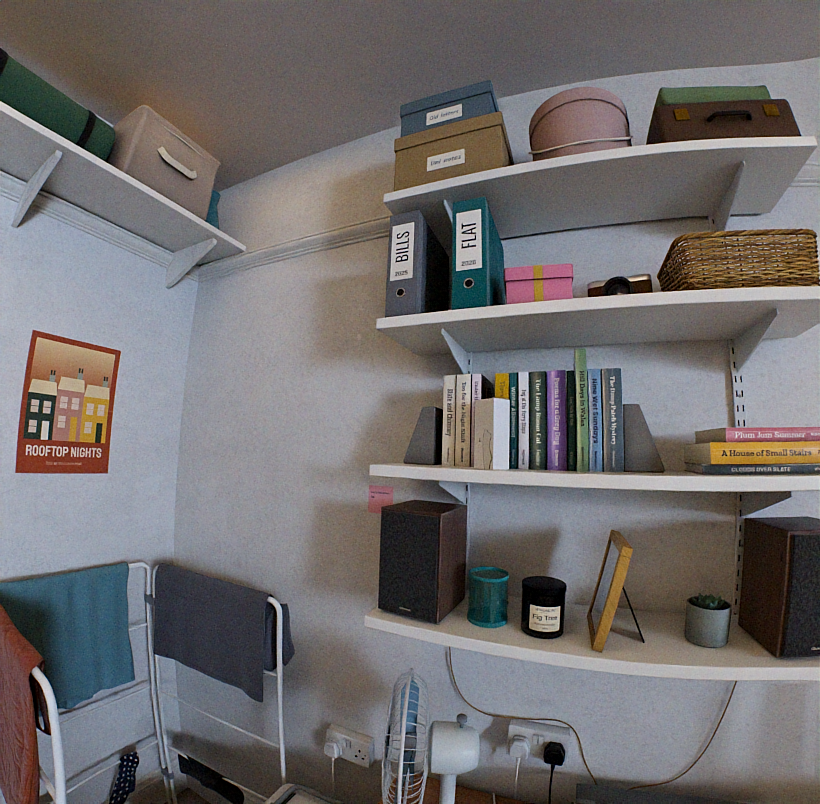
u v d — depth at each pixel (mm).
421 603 712
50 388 969
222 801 1111
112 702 966
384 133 1207
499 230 944
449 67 956
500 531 902
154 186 1019
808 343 684
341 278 1188
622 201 783
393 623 708
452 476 702
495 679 854
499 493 916
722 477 531
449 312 747
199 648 1035
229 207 1477
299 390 1194
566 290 727
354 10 782
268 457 1210
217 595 1033
